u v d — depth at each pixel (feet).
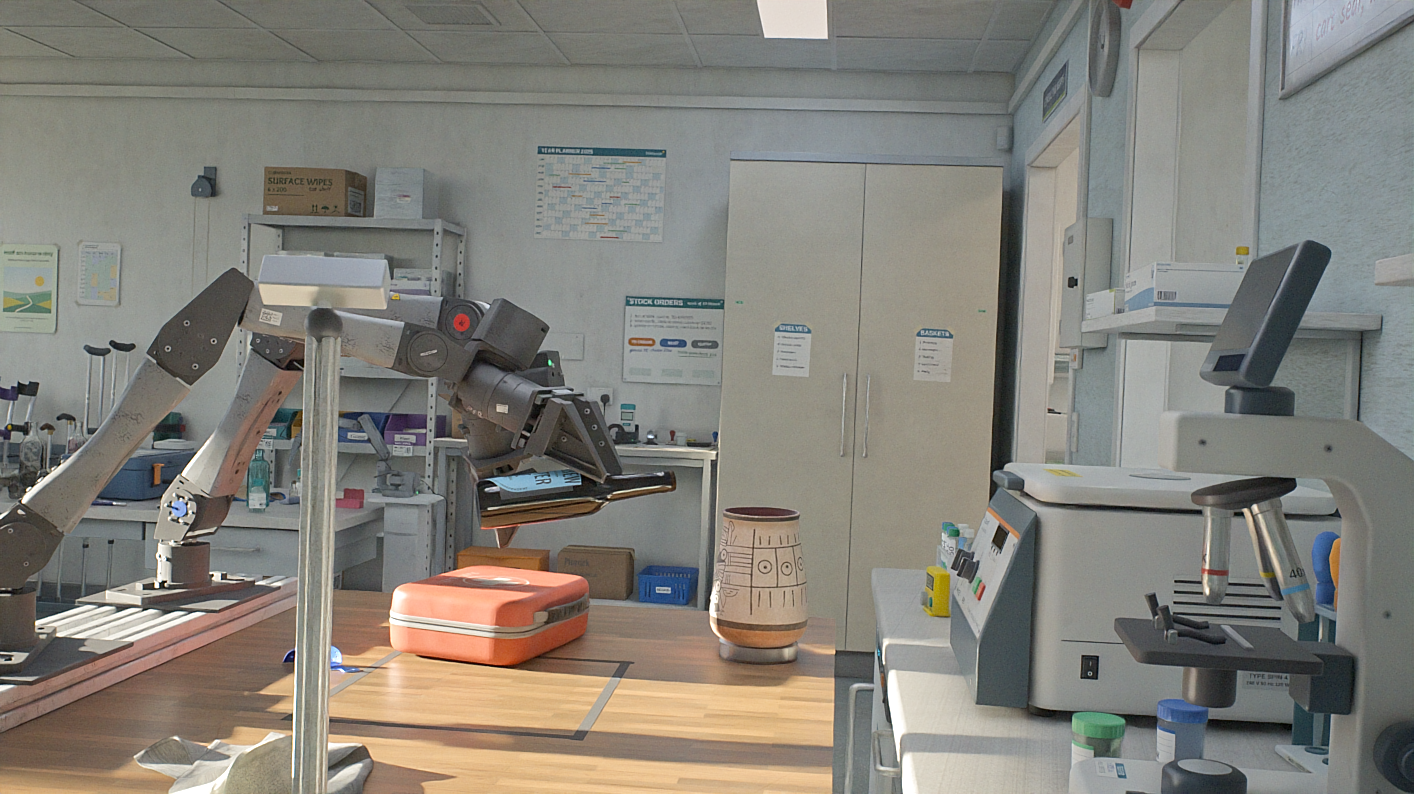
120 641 4.820
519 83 20.362
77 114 21.034
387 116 20.564
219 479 5.684
